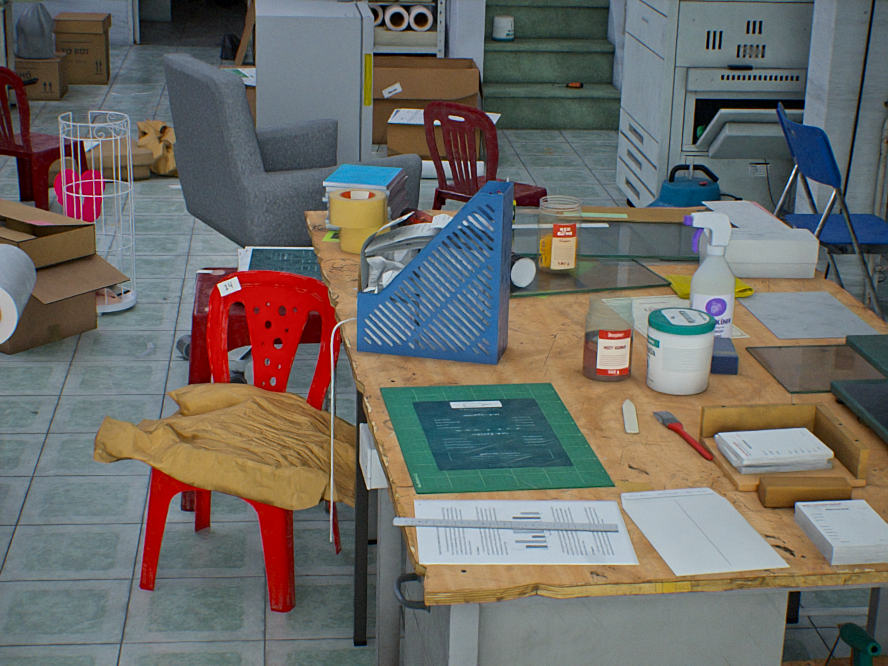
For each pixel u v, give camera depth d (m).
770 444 2.608
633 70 6.955
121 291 5.799
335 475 3.715
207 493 4.084
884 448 2.715
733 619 2.375
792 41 6.424
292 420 3.813
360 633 3.576
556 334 3.220
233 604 3.749
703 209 4.141
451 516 2.418
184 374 5.151
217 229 5.035
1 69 6.481
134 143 7.634
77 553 3.968
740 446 2.597
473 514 2.427
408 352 3.073
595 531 2.384
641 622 2.353
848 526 2.360
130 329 5.545
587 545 2.340
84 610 3.703
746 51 6.419
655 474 2.587
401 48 9.058
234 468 3.592
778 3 6.372
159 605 3.735
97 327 5.555
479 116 5.949
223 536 4.078
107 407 4.870
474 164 6.071
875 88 5.674
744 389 2.959
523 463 2.604
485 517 2.419
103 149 7.504
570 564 2.283
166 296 5.899
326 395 4.147
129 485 4.349
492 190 3.052
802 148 5.138
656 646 2.369
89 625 3.639
